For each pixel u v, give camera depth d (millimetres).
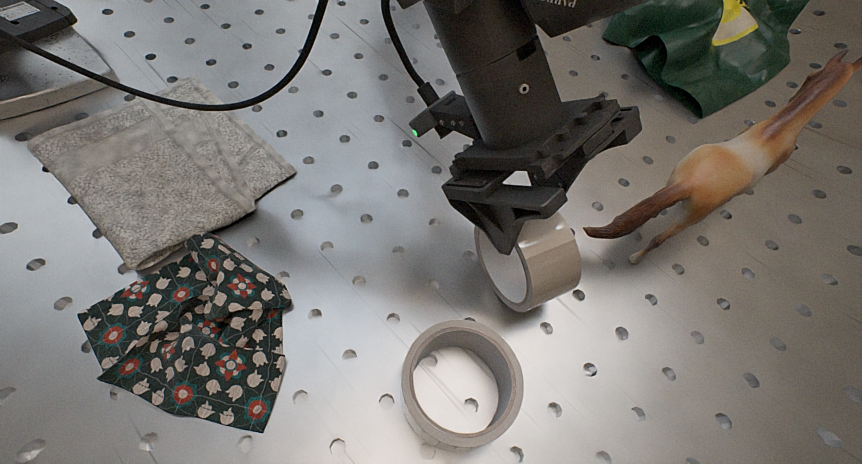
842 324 448
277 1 641
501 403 371
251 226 456
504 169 300
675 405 396
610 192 511
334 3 648
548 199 270
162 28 594
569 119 294
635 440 379
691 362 417
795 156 557
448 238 465
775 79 626
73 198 447
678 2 592
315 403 376
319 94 556
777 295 459
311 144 515
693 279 461
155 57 575
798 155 558
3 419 360
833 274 476
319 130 527
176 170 464
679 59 587
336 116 540
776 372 419
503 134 295
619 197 508
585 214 493
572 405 390
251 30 606
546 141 282
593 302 440
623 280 455
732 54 631
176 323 384
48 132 474
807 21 689
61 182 453
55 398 367
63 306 414
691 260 472
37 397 367
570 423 382
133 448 352
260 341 397
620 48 642
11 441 354
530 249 359
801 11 701
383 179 498
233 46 588
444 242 462
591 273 456
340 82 569
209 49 581
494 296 436
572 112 301
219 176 464
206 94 531
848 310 456
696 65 614
